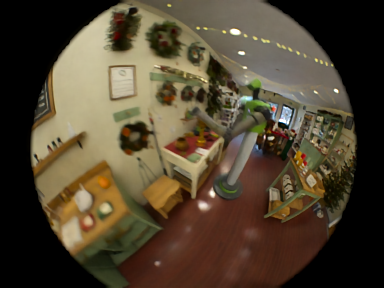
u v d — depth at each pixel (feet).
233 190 3.771
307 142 4.824
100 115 1.203
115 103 1.425
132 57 1.114
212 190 4.245
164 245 1.879
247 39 1.564
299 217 1.560
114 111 1.485
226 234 2.295
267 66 3.300
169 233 2.350
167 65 2.065
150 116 2.359
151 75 1.812
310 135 4.680
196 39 2.144
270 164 5.789
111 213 0.785
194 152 3.002
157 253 1.529
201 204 3.583
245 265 0.916
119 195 1.115
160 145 3.297
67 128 0.520
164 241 2.025
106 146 1.557
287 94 6.833
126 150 1.878
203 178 4.399
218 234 2.340
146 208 3.140
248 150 2.762
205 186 4.468
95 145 1.275
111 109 1.397
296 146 7.782
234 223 2.662
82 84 0.504
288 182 2.202
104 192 1.052
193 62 2.702
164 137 3.342
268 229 1.956
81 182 0.913
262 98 12.175
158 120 2.741
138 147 2.259
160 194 2.497
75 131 0.728
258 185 4.243
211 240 2.146
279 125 12.464
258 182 4.434
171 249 1.778
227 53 3.533
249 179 4.720
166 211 2.997
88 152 1.125
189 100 3.528
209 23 1.119
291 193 1.748
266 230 1.955
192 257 1.551
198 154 2.798
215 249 1.799
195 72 3.270
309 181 1.081
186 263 1.322
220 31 1.539
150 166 3.158
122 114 1.666
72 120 0.598
